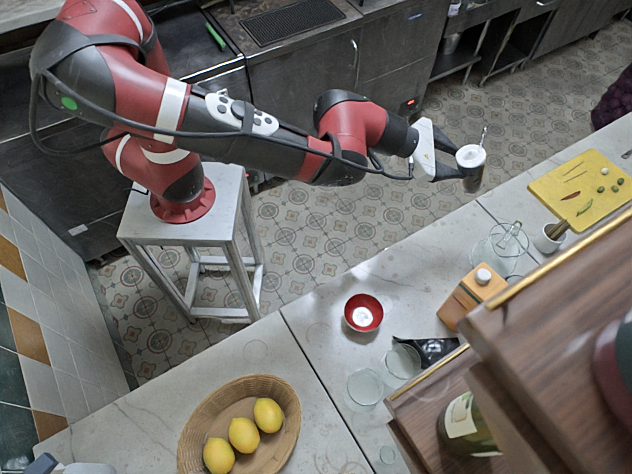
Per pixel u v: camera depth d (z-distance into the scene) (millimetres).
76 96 435
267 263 2141
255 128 577
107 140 730
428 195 2386
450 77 2925
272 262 2144
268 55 1630
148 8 1741
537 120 2720
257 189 2351
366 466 845
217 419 881
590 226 1153
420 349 901
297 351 963
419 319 1009
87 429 870
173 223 1259
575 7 2628
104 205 1780
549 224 1092
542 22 2634
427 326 1000
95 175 1636
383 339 981
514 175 2475
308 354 960
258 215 2292
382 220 2291
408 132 784
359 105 724
